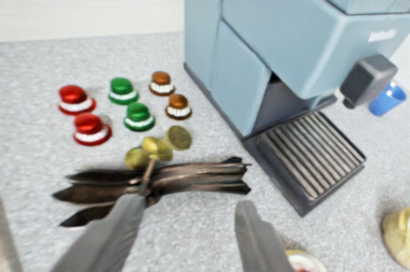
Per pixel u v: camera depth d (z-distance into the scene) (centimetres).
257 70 23.2
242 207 14.8
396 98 46.8
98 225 10.2
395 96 47.0
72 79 29.6
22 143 23.3
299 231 27.4
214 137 31.4
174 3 40.9
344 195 32.8
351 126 43.0
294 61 19.3
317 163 30.1
